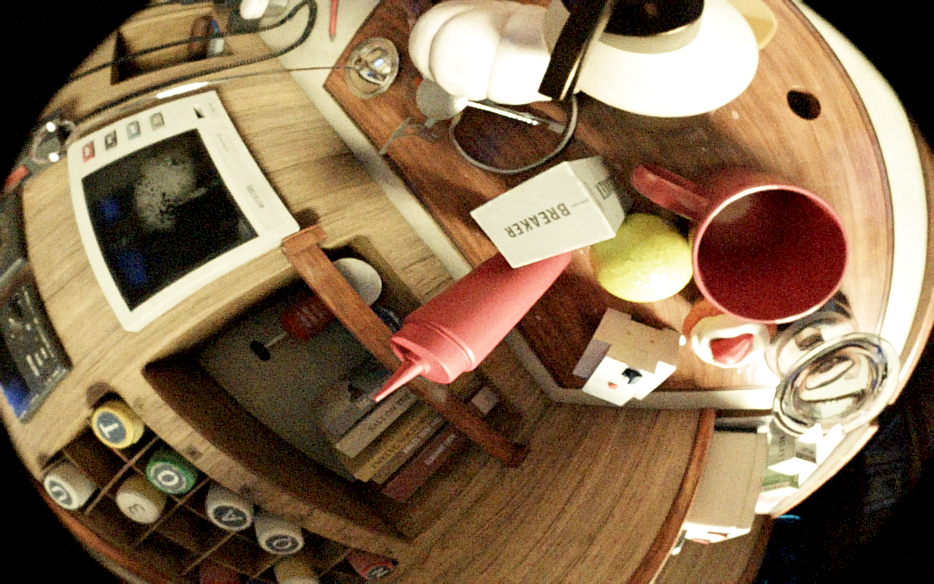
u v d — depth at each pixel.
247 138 0.202
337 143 0.278
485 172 0.229
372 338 0.263
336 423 0.265
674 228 0.141
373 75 0.181
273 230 0.204
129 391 0.110
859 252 0.076
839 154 0.053
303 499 0.190
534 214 0.141
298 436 0.384
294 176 0.241
